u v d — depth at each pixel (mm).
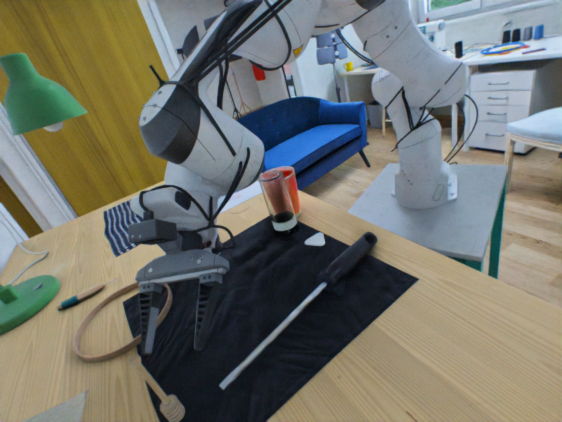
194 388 395
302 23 473
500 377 315
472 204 845
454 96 692
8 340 589
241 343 436
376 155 3131
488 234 736
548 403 286
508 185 1993
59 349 529
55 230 1052
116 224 950
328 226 633
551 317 353
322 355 387
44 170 1903
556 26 2341
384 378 344
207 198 461
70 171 1894
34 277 743
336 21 580
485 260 1604
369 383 344
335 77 3229
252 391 371
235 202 854
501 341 345
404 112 815
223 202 431
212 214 451
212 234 476
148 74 1926
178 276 425
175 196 401
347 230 604
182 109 360
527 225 1739
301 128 3005
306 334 420
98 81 1819
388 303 429
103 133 1913
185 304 540
